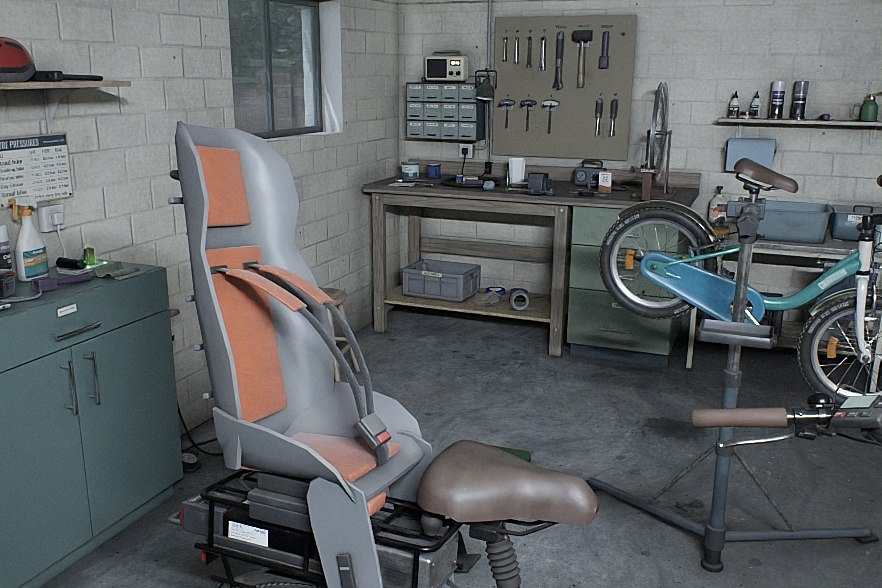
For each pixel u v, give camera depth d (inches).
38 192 108.96
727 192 183.71
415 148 209.37
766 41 173.59
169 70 129.89
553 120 193.24
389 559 50.87
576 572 104.33
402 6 201.70
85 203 116.91
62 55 110.54
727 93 178.84
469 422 148.49
